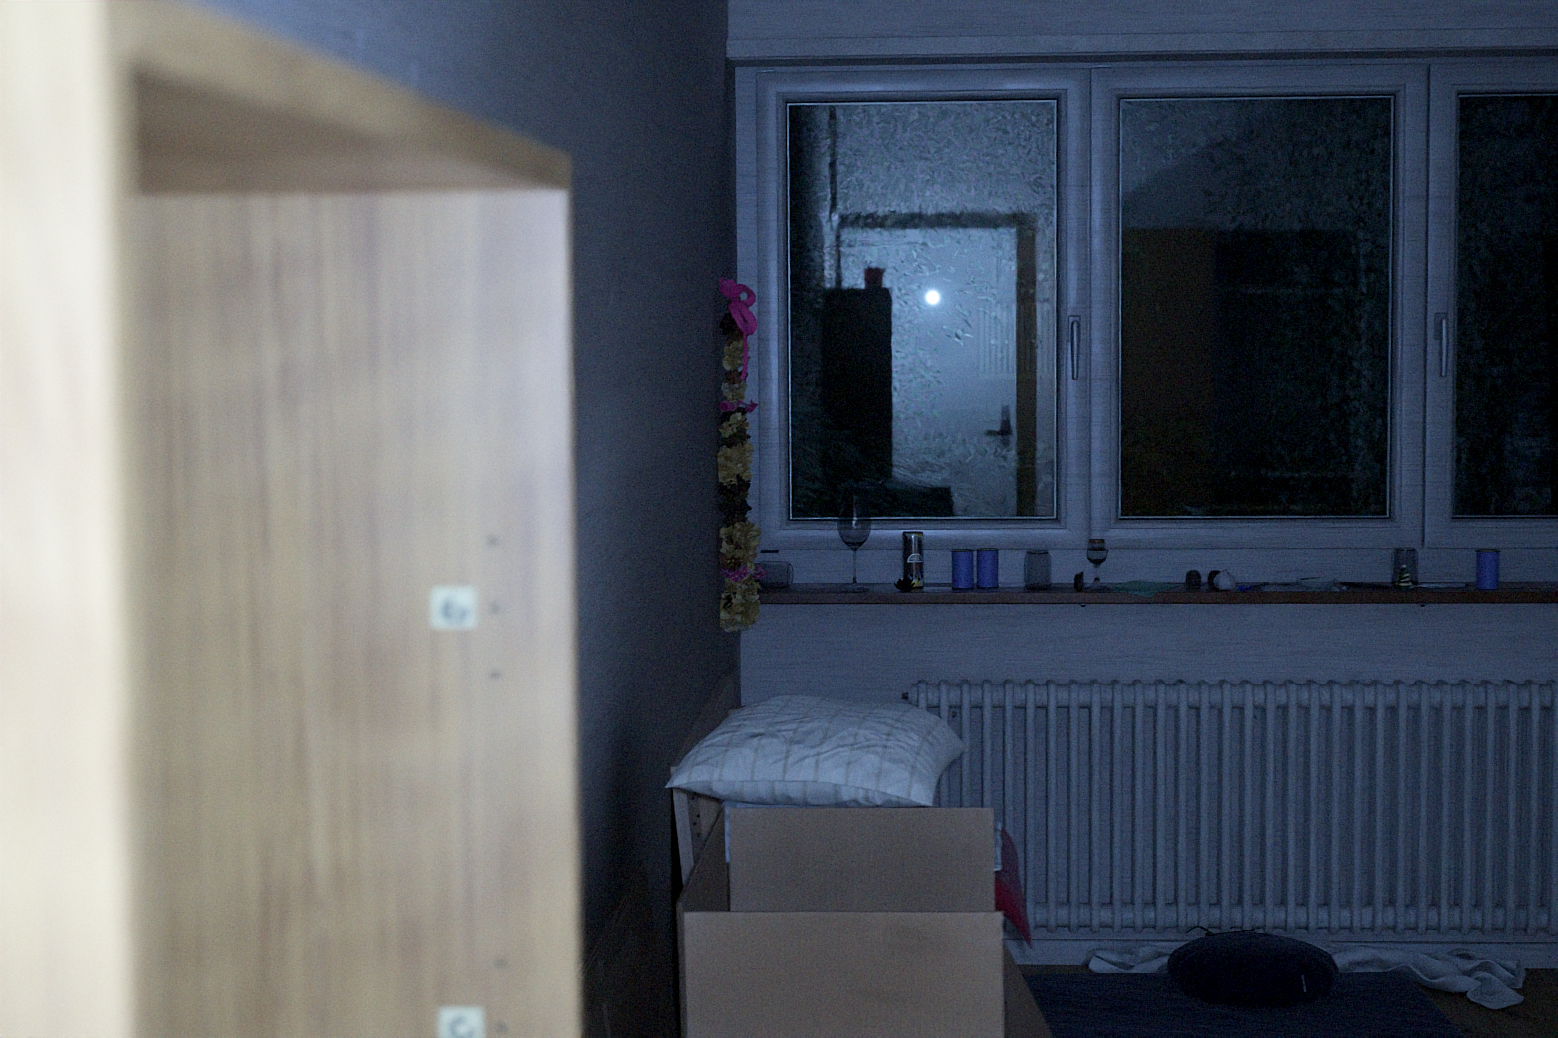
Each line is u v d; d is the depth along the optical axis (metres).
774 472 6.455
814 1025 3.038
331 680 1.267
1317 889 6.315
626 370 4.094
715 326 5.806
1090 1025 5.822
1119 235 6.387
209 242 1.253
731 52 6.122
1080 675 6.510
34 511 0.551
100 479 0.550
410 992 1.277
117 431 0.554
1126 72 6.326
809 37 6.198
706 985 3.039
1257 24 6.132
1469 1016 6.061
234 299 1.255
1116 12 6.150
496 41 2.870
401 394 1.253
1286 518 6.417
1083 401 6.395
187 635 1.269
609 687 3.864
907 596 6.258
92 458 0.549
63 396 0.549
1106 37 6.066
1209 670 6.489
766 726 3.860
